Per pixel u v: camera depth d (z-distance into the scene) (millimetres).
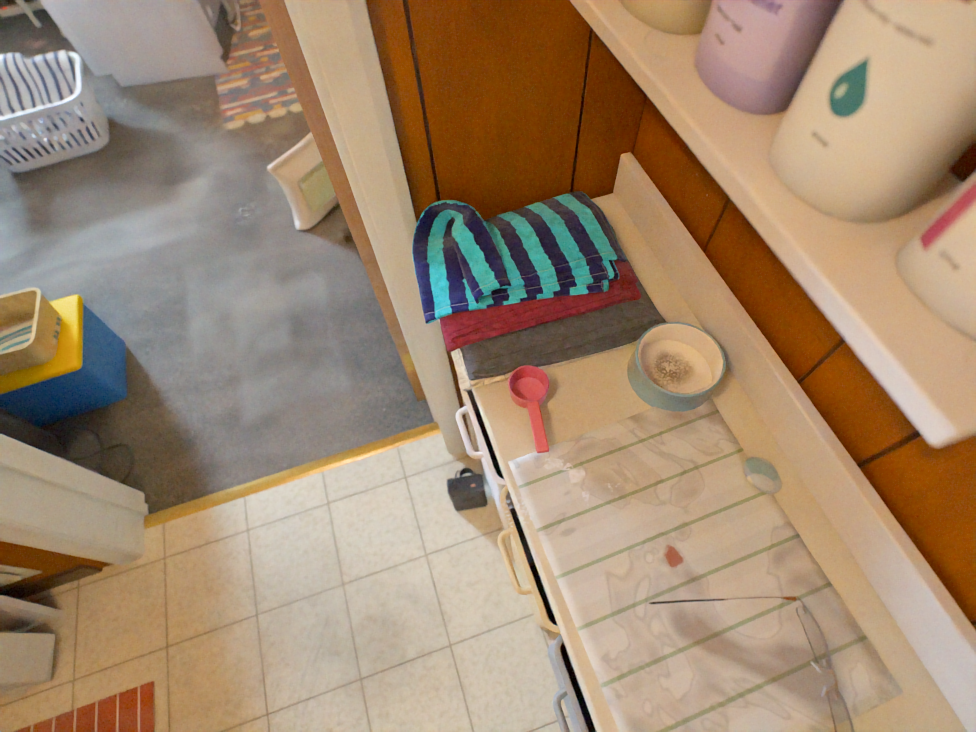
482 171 688
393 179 637
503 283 615
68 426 1620
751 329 574
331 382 1670
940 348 285
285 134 2283
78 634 1346
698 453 579
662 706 468
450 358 1075
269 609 1354
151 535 1460
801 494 554
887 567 480
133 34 2321
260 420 1617
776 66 351
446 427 1349
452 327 624
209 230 2021
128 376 1716
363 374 1679
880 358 289
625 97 661
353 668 1281
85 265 1963
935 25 237
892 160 288
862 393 483
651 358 634
